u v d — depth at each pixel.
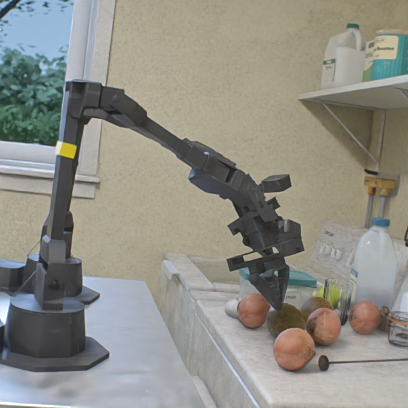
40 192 2.347
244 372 1.200
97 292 1.584
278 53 2.461
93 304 1.502
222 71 2.431
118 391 0.992
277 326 1.318
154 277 2.457
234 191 1.205
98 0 2.333
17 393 0.933
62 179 1.095
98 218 2.403
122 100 1.086
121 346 1.216
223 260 2.307
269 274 1.196
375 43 1.977
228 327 1.467
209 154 1.192
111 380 1.035
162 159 2.423
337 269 2.220
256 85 2.457
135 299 1.599
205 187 1.230
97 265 2.417
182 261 2.183
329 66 2.350
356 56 2.299
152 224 2.438
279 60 2.464
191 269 2.057
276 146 2.491
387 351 1.405
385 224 1.673
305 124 2.503
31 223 2.363
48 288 1.082
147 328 1.358
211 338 1.500
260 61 2.452
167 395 1.000
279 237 1.300
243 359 1.246
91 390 0.982
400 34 1.913
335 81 2.309
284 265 1.222
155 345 1.248
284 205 2.517
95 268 2.417
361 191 2.565
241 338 1.390
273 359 1.267
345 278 2.139
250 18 2.431
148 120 1.138
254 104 2.463
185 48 2.401
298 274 1.677
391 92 1.895
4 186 2.323
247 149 2.473
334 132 2.525
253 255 2.514
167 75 2.399
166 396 0.995
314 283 1.615
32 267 1.493
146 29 2.371
